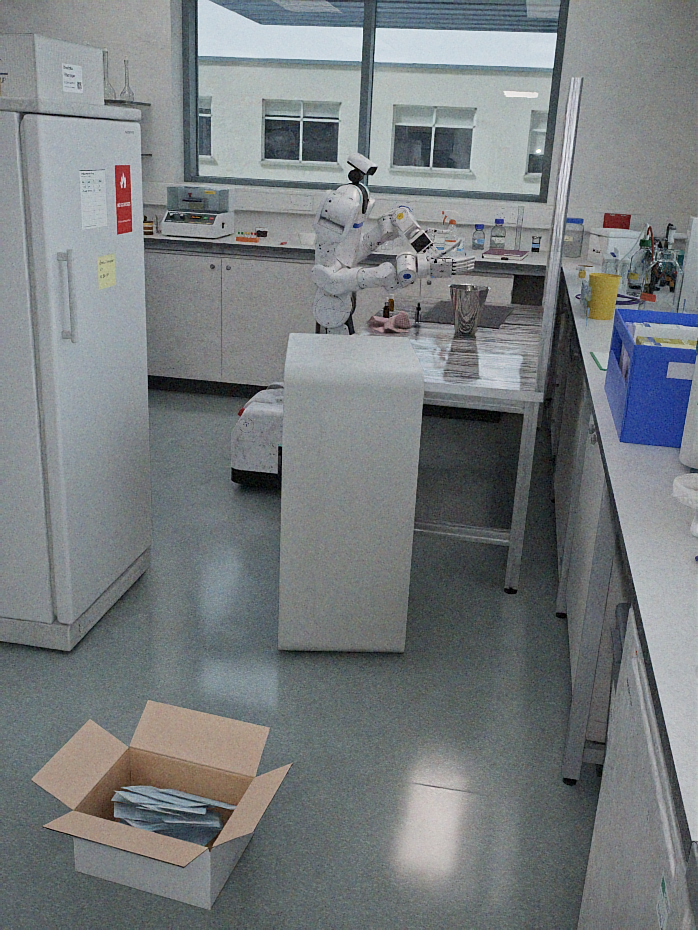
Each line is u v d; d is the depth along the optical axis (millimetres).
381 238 3918
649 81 5001
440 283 4870
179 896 1807
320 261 3596
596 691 2165
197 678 2561
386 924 1782
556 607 2980
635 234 4713
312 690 2532
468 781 2198
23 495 2488
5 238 2261
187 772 1998
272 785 1850
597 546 1992
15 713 2369
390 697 2517
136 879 1828
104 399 2646
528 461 2978
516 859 1963
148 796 1912
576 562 2679
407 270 3437
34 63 2318
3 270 2289
